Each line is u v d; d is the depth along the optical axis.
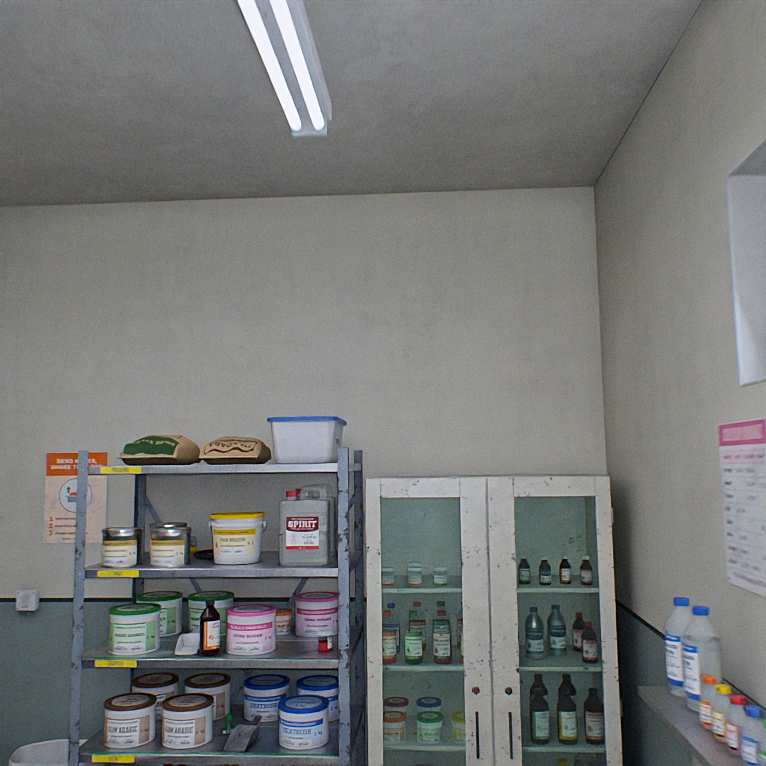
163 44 2.282
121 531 2.895
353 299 3.513
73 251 3.626
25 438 3.538
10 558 3.480
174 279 3.579
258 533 2.976
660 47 2.333
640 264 2.762
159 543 2.882
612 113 2.770
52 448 3.525
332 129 2.873
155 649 2.920
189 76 2.471
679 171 2.317
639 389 2.807
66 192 3.493
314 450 2.934
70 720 2.775
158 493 3.470
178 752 2.764
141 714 2.853
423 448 3.416
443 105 2.692
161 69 2.425
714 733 1.642
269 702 3.096
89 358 3.562
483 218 3.517
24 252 3.641
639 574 2.855
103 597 3.433
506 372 3.431
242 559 2.919
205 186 3.440
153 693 3.125
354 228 3.551
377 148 3.050
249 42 2.277
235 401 3.495
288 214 3.579
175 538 2.890
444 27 2.212
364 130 2.885
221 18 2.154
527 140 2.993
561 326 3.438
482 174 3.338
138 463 3.011
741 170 1.910
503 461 3.387
